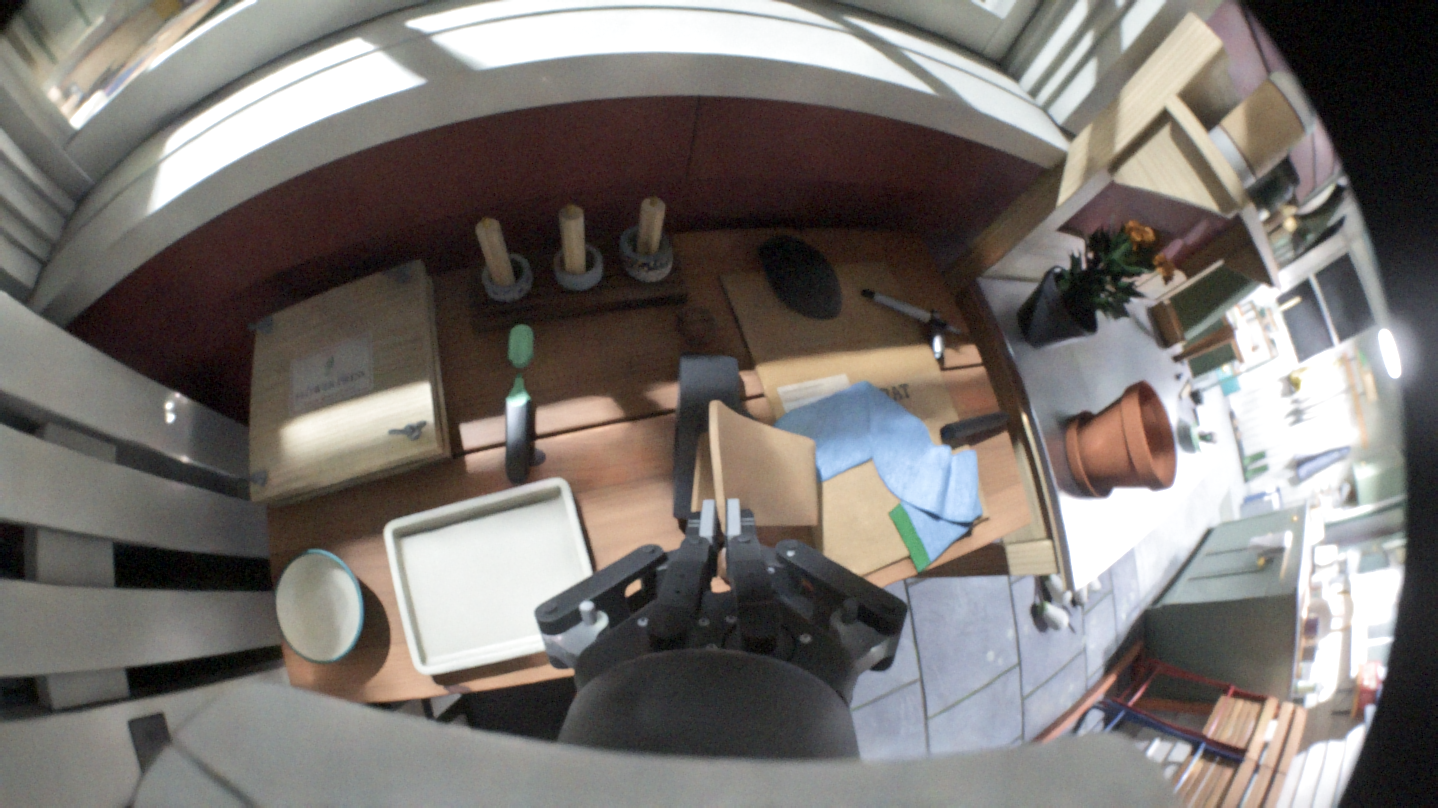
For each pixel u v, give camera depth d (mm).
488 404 348
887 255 415
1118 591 1160
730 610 135
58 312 144
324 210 272
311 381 303
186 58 113
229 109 153
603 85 203
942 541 343
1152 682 1040
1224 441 1529
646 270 344
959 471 348
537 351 360
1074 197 255
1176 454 269
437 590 310
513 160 293
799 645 116
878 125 294
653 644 120
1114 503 380
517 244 395
